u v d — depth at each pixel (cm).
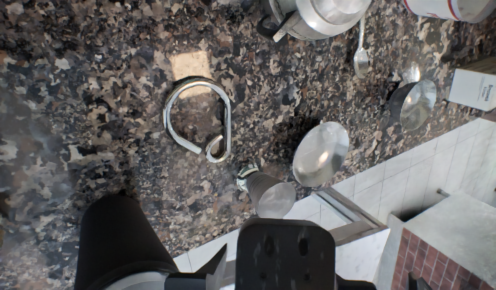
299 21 29.6
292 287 14.1
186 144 35.0
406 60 50.0
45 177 29.9
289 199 39.8
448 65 56.5
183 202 39.1
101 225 28.9
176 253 41.8
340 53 42.4
